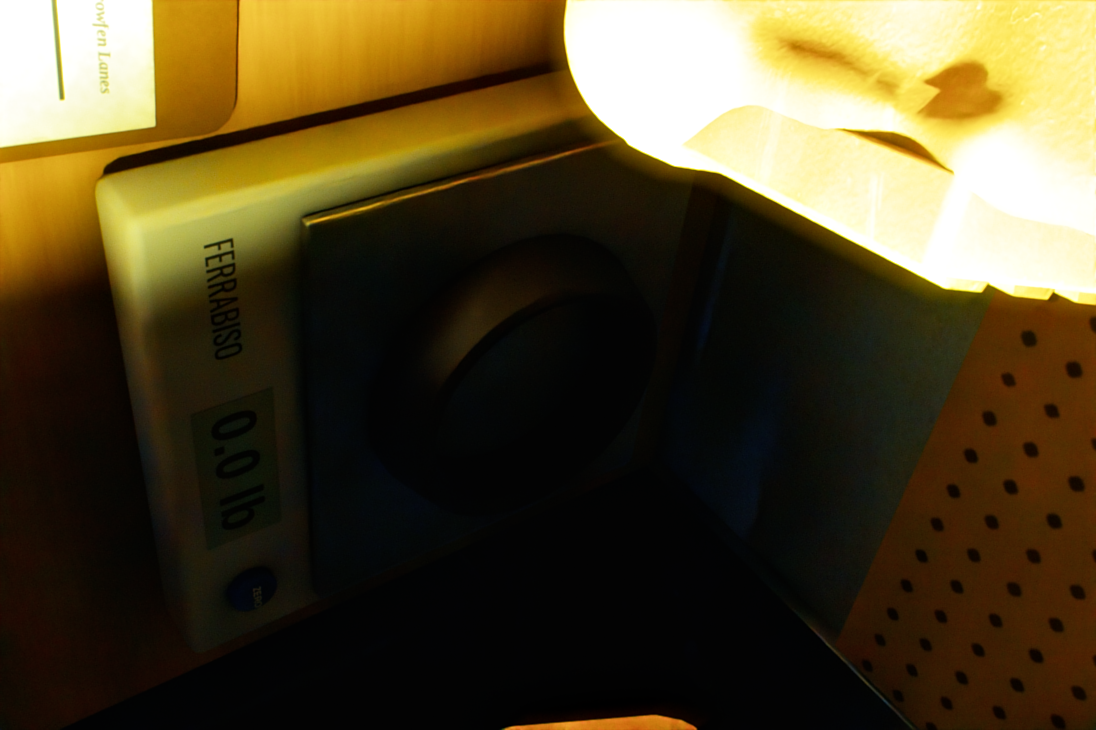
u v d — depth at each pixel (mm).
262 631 679
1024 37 59
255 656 842
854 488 687
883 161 66
